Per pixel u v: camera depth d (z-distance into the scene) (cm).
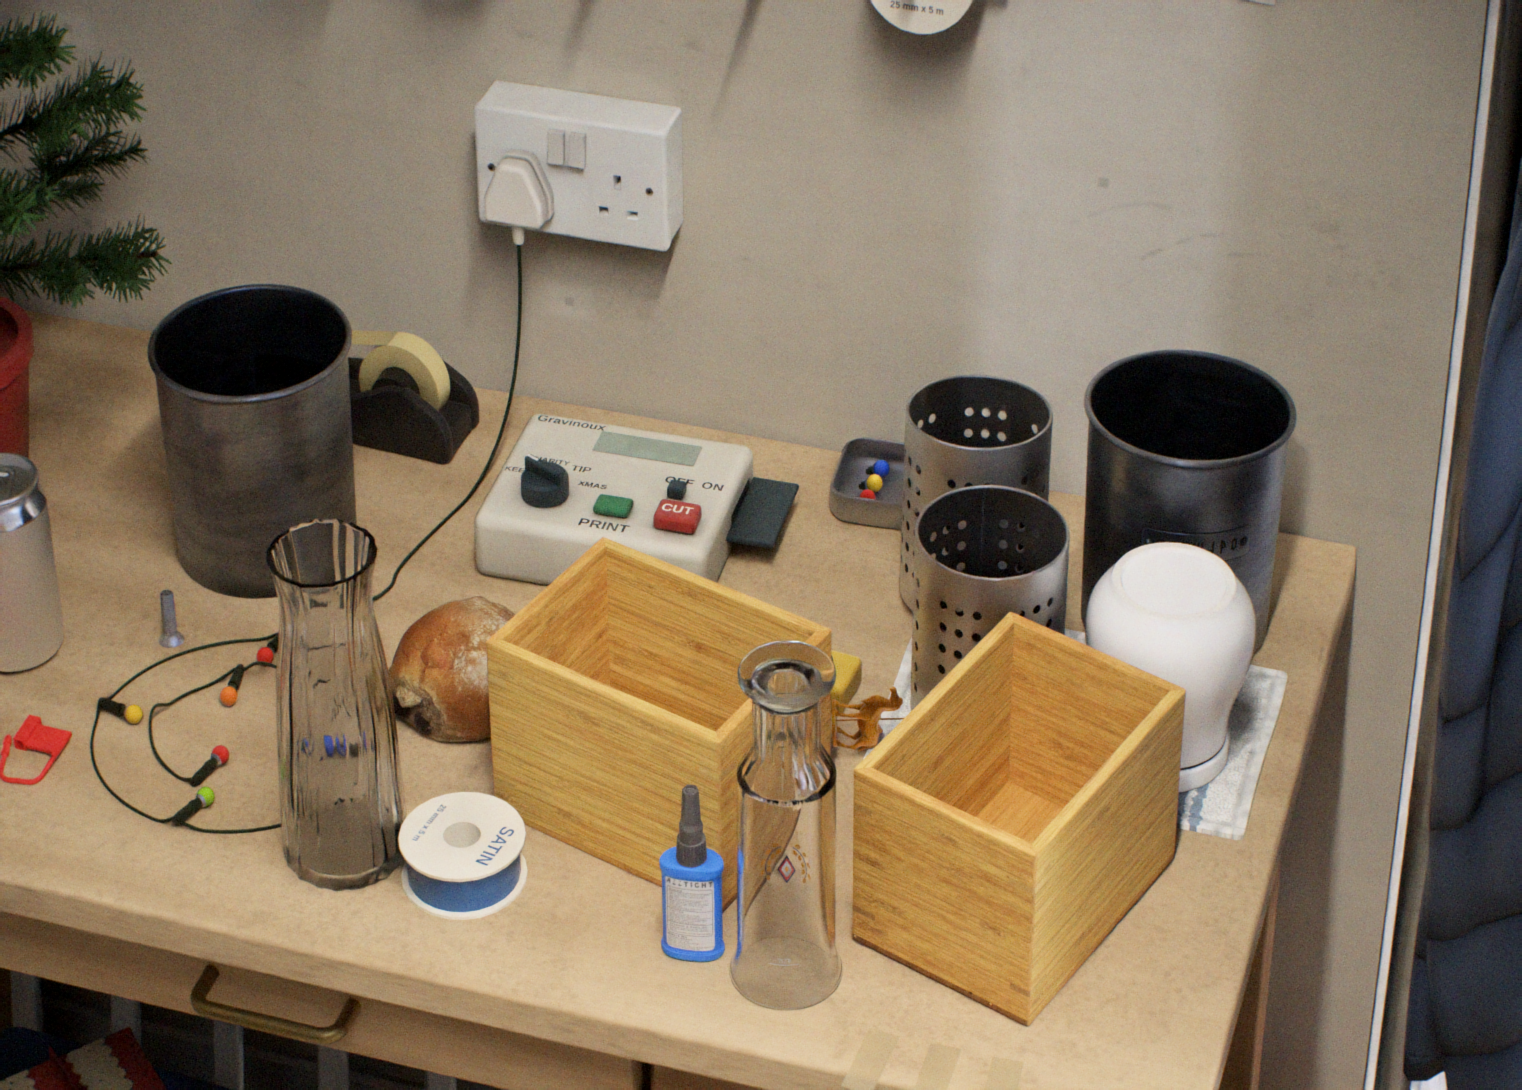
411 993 208.7
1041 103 231.6
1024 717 215.9
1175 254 234.3
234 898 213.3
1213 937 209.2
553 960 208.5
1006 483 226.4
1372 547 241.2
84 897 213.8
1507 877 186.8
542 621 216.2
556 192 242.8
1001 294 240.3
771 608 214.9
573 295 251.9
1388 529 240.0
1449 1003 194.8
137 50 252.8
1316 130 226.0
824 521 243.9
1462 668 179.9
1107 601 215.1
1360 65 222.5
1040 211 235.9
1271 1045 267.3
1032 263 238.2
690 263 247.2
